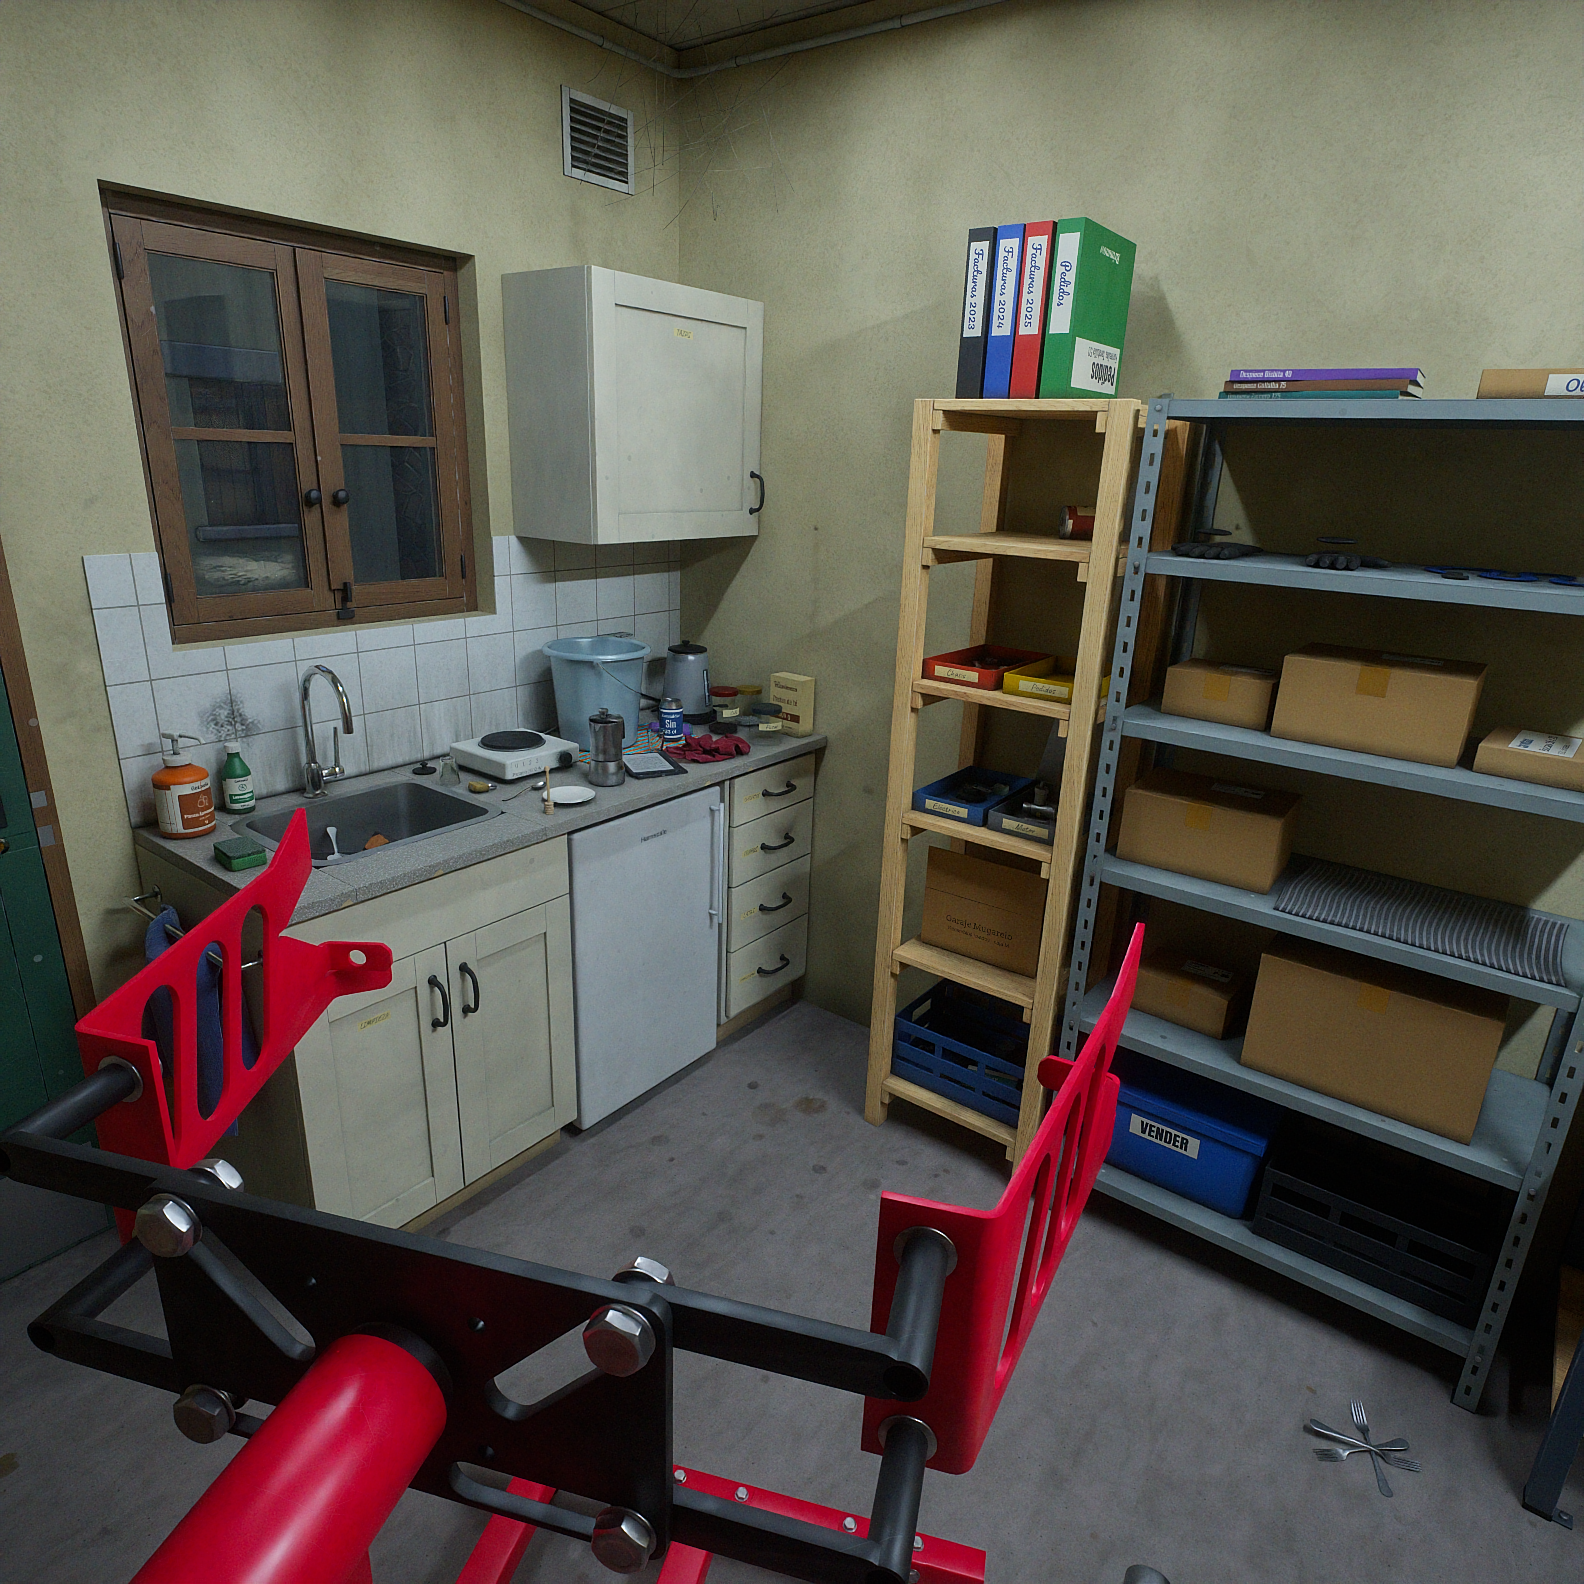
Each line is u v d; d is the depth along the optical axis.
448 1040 2.148
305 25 2.029
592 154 2.775
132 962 2.162
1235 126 2.027
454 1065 2.183
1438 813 2.091
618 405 2.470
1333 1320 2.141
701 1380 1.948
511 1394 1.904
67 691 1.957
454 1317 0.649
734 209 2.775
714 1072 2.913
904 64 2.400
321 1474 0.569
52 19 1.722
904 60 2.398
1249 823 2.023
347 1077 1.979
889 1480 0.694
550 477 2.550
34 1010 2.034
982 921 2.465
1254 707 1.994
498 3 2.334
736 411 2.802
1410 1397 1.969
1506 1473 1.826
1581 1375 1.661
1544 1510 1.745
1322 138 1.946
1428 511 1.982
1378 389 1.733
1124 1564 1.650
